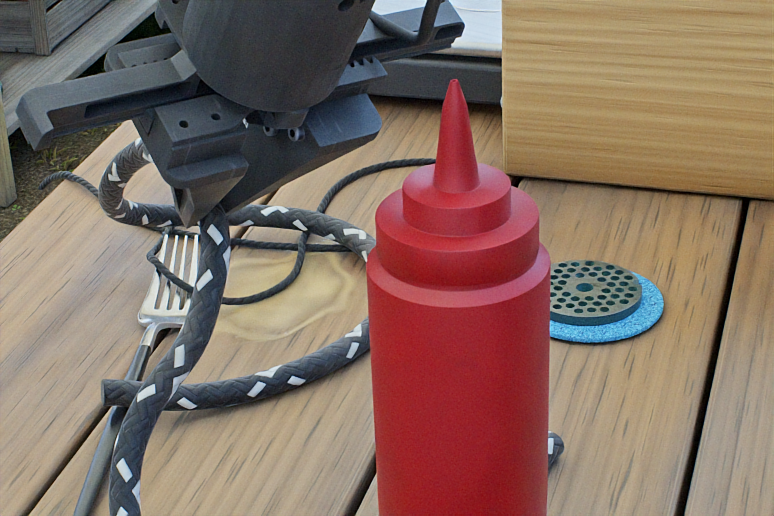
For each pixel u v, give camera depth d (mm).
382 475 508
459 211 458
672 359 715
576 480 639
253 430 676
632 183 860
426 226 464
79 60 3114
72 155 3059
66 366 727
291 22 500
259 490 639
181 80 533
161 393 587
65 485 645
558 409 684
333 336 740
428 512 497
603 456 653
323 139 565
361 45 582
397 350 475
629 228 826
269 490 638
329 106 575
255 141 594
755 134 827
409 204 466
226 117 539
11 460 663
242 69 520
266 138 589
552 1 825
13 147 3088
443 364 469
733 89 819
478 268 458
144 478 648
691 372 705
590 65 836
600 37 827
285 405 692
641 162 853
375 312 479
